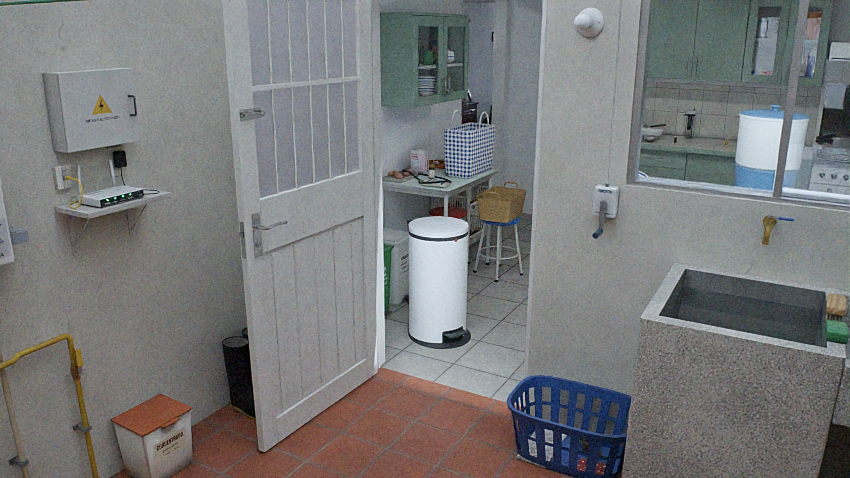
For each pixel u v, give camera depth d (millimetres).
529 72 6360
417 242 3790
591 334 2952
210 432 3063
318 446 2972
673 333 2131
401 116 4883
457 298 3885
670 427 2218
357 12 2990
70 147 2279
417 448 2965
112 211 2344
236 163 2539
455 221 3910
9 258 2091
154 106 2666
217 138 2987
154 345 2847
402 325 4200
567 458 2890
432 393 3418
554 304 3002
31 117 2232
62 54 2293
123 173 2582
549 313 3026
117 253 2619
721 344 2064
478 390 3448
